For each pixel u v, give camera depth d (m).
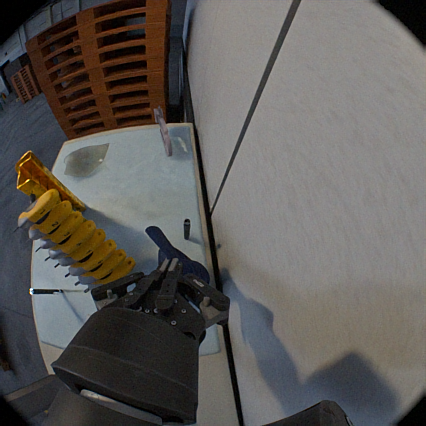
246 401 0.229
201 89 0.454
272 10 0.056
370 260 0.056
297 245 0.121
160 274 0.151
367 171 0.055
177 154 0.520
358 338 0.052
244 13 0.094
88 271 0.280
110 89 0.917
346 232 0.073
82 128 1.241
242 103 0.184
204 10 0.252
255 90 0.145
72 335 0.258
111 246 0.295
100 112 1.068
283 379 0.118
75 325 0.274
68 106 0.839
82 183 0.424
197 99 0.556
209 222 0.494
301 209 0.114
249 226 0.216
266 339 0.171
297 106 0.094
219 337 0.340
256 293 0.204
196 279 0.145
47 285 0.289
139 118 1.378
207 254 0.415
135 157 0.490
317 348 0.085
